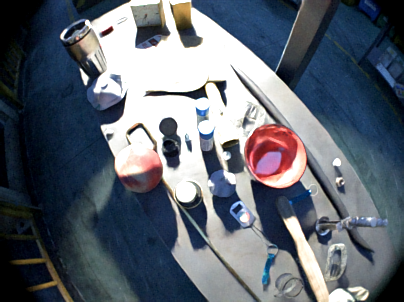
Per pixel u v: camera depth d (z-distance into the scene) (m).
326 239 0.345
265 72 0.482
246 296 0.313
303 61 0.435
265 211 0.371
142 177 0.313
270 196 0.380
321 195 0.378
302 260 0.302
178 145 0.411
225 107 0.446
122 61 0.500
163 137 0.422
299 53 0.419
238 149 0.413
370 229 0.343
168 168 0.400
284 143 0.384
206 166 0.402
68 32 0.341
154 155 0.333
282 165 0.382
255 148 0.391
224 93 0.458
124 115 0.442
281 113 0.442
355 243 0.335
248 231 0.359
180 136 0.423
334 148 0.413
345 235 0.344
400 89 1.326
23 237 0.793
